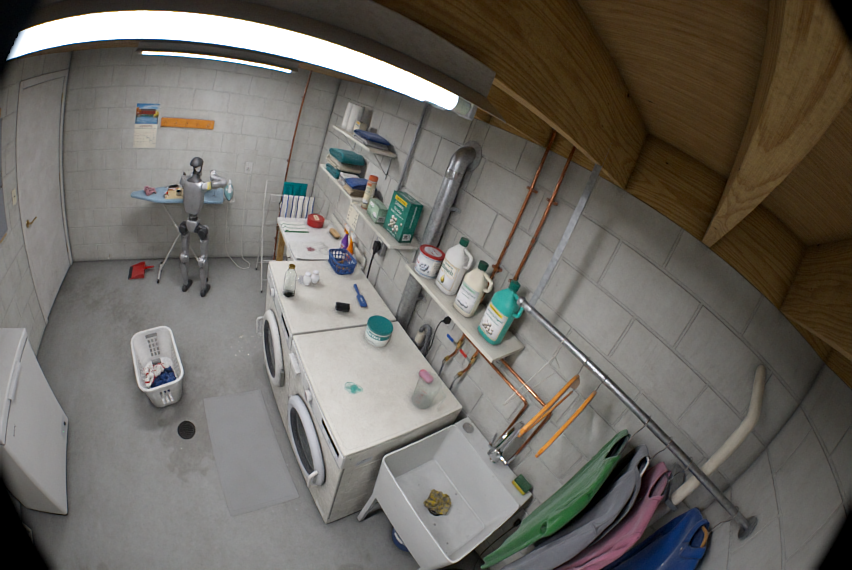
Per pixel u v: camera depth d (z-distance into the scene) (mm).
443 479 1548
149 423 1342
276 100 2681
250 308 2758
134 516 807
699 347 808
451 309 1435
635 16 343
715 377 746
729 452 521
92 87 1195
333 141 3063
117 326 1687
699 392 792
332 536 1434
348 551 1389
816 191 254
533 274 1372
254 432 1780
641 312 995
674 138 773
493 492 1335
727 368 711
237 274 3066
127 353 1594
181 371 1585
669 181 883
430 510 1354
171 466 1233
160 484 1091
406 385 1524
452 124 1728
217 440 1575
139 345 1577
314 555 1281
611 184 1069
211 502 1224
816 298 317
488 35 369
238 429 1731
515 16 370
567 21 427
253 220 3230
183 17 144
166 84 1811
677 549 527
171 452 1305
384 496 1255
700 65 332
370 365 1543
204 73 2028
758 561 201
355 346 1614
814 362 404
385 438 1212
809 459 244
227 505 1269
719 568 330
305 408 1378
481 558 1594
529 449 1374
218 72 2120
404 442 1338
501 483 1307
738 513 389
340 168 2363
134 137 1822
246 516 1282
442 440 1567
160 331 1739
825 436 215
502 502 1290
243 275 3101
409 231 1849
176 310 2234
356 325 1766
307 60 300
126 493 874
